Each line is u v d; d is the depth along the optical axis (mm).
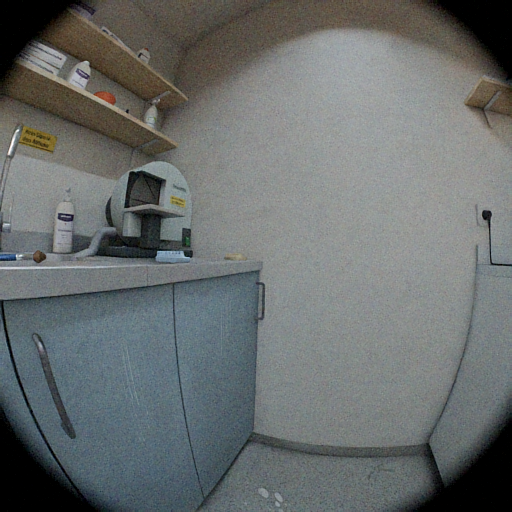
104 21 459
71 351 176
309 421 690
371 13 594
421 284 583
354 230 679
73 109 474
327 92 711
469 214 510
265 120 806
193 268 411
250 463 621
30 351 125
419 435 499
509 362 237
